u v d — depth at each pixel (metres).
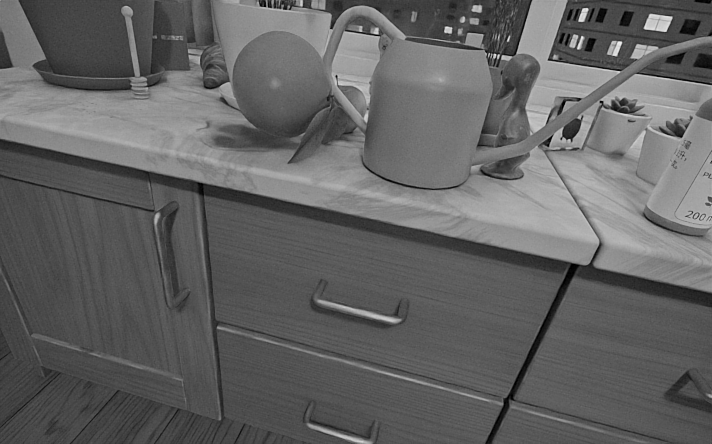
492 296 0.398
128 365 0.605
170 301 0.457
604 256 0.325
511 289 0.389
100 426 0.663
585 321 0.388
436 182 0.361
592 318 0.384
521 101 0.392
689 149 0.329
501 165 0.415
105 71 0.523
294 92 0.340
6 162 0.460
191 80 0.638
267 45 0.337
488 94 0.343
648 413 0.424
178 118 0.461
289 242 0.424
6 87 0.486
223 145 0.400
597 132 0.549
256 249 0.439
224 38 0.480
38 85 0.510
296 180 0.357
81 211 0.480
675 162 0.341
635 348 0.389
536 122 0.673
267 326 0.495
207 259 0.470
